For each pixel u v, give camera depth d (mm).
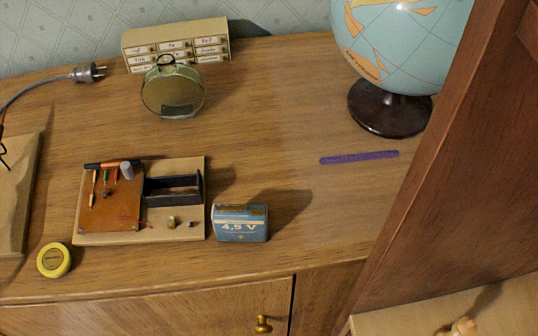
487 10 159
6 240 513
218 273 504
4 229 521
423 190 262
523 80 187
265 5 709
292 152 600
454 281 458
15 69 718
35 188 571
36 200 560
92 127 630
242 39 734
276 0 704
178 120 634
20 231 520
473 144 227
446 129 214
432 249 354
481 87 187
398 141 609
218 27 662
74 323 576
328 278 561
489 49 167
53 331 603
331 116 635
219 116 637
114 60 713
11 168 576
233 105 649
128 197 540
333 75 682
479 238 355
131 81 682
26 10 625
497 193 285
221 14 711
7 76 727
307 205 554
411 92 493
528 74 184
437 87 474
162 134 620
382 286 418
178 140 614
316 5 723
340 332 573
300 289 581
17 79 698
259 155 597
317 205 553
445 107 211
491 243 373
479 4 163
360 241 525
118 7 662
